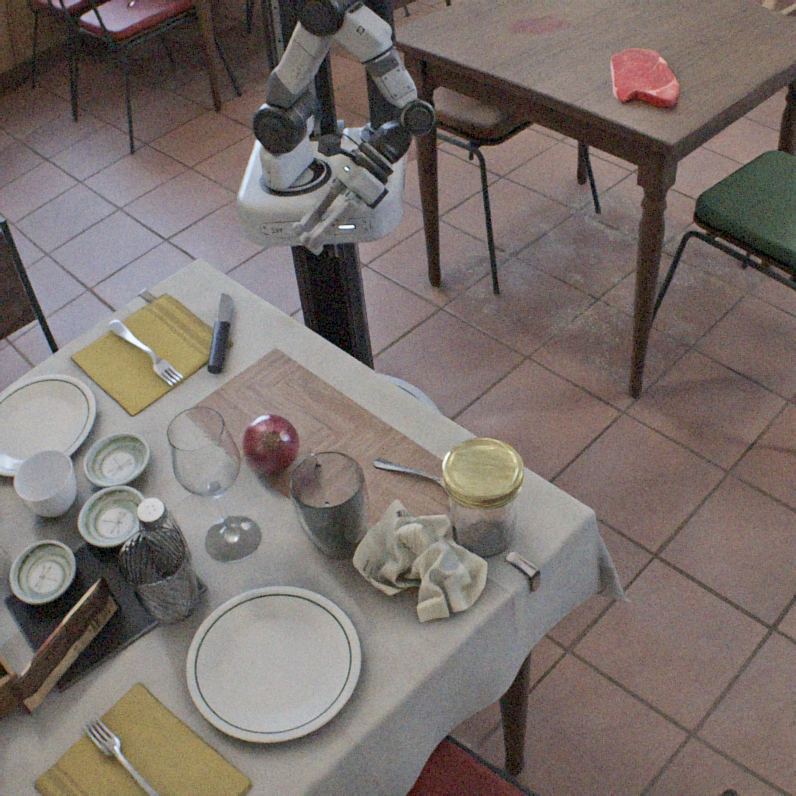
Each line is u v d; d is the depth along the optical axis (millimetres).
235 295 1492
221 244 2856
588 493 2196
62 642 990
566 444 2300
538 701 1831
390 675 1038
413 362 2492
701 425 2346
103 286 2719
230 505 1200
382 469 1245
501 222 2926
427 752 1117
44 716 970
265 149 1446
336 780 974
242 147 3259
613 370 2478
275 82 1358
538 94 1972
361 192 1339
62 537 1153
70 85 3439
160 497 1206
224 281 1517
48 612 1068
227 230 2907
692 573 2044
